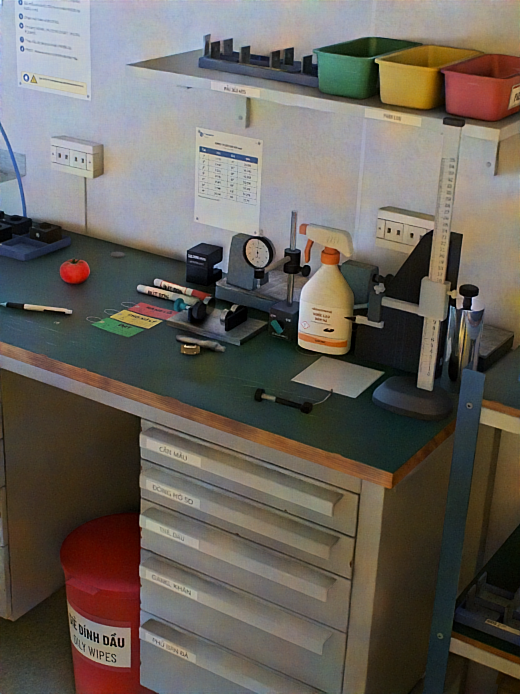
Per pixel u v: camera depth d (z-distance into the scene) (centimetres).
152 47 238.7
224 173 238.8
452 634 187.3
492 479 222.3
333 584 187.8
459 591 231.7
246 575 197.6
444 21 203.5
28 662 259.3
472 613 188.5
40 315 220.2
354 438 181.0
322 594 185.2
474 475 221.3
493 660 184.4
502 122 182.4
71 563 233.8
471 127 180.3
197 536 196.6
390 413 189.3
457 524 179.5
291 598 193.7
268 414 187.1
